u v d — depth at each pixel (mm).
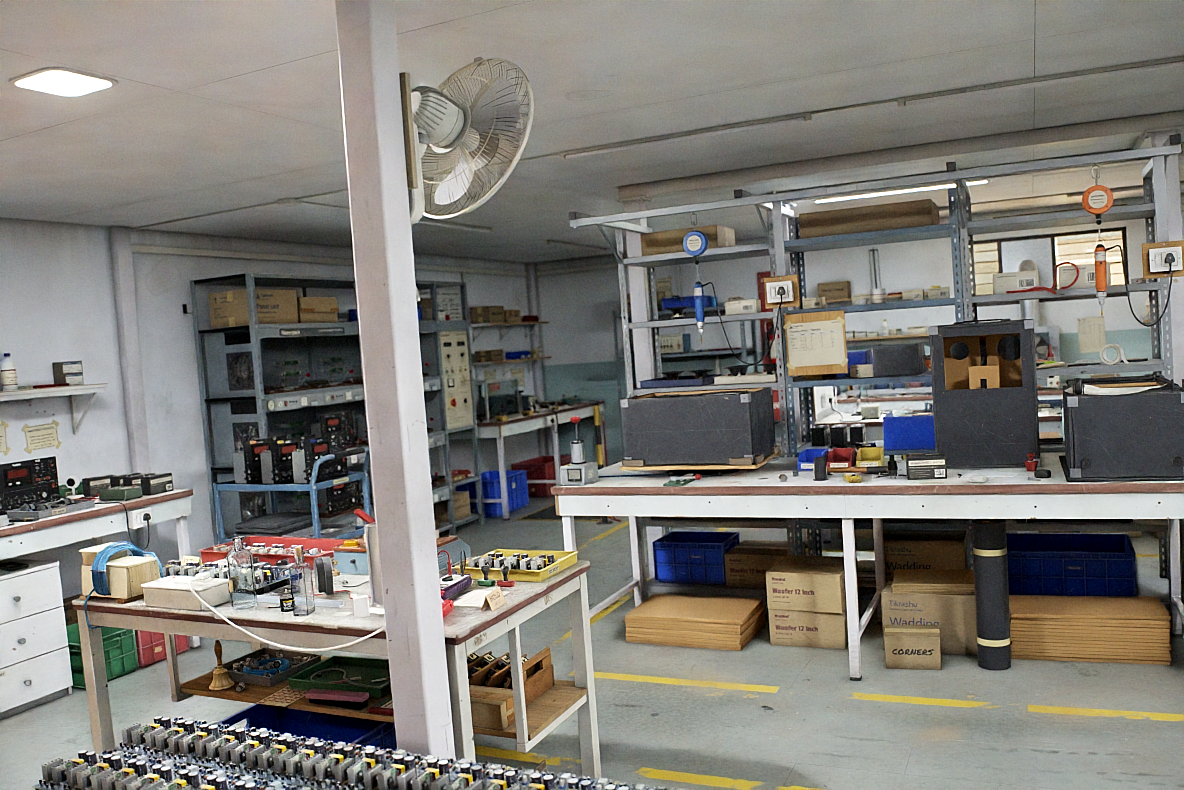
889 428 4522
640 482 4234
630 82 3247
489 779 2017
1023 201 7515
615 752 3314
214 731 2296
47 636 4170
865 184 3947
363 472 5172
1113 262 7805
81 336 5245
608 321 9734
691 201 6279
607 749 3343
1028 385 3814
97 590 2836
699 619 4364
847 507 3759
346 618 2499
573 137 4059
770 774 3056
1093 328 7893
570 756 3307
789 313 4662
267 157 3976
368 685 3061
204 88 2917
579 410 9298
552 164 4637
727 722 3501
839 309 4560
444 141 2395
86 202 4626
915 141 4674
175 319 5849
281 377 6553
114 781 2046
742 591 4868
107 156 3699
